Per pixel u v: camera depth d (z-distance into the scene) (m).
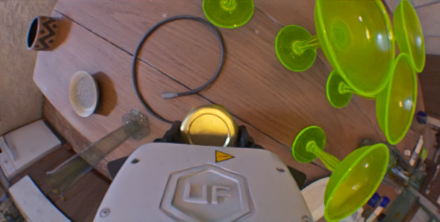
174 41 0.222
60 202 0.530
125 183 0.055
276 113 0.261
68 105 0.229
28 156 0.481
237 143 0.164
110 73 0.224
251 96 0.251
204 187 0.061
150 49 0.221
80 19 0.186
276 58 0.238
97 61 0.216
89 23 0.193
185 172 0.068
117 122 0.247
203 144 0.144
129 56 0.221
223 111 0.143
